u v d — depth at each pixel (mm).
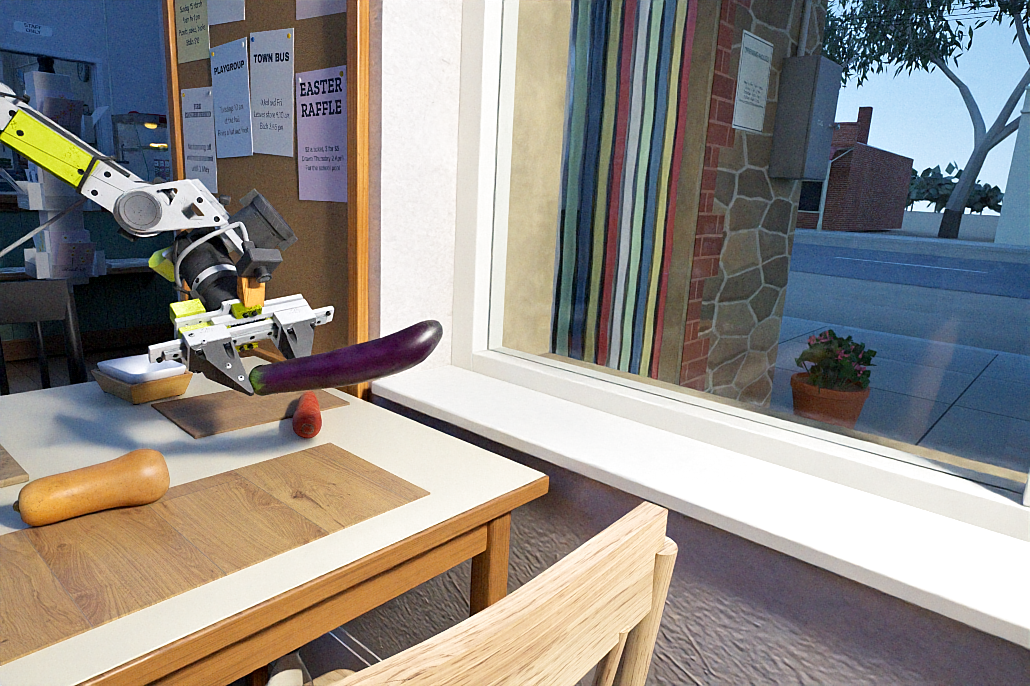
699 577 758
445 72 1095
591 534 855
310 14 1086
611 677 459
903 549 648
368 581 699
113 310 4061
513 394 1069
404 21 1018
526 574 945
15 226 3621
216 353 688
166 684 552
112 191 718
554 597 367
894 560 627
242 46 1235
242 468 806
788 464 834
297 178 1179
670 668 802
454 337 1215
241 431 928
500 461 873
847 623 654
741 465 832
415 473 823
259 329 743
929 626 605
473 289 1165
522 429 916
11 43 6013
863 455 796
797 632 689
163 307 4275
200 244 775
